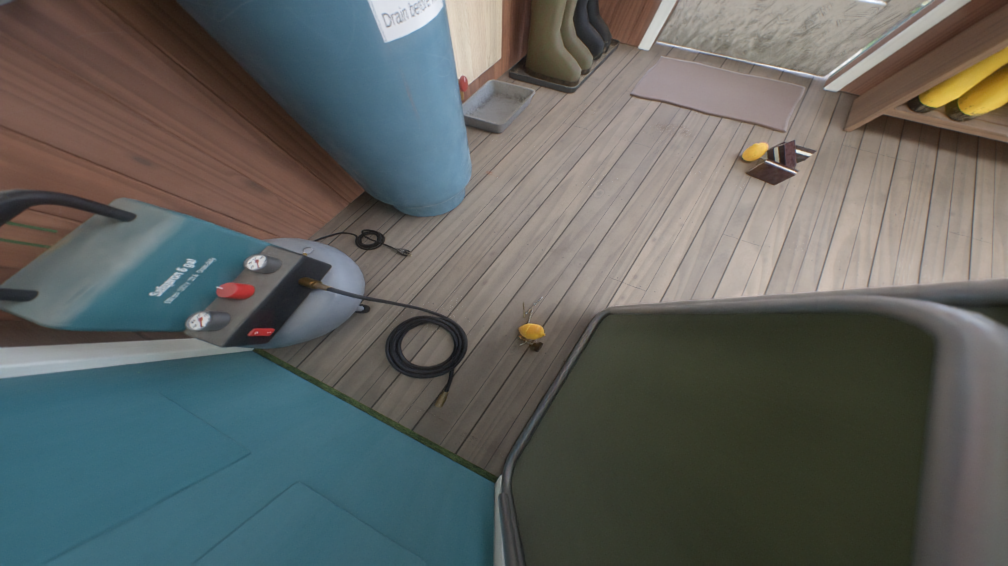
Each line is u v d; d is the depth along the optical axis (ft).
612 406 1.141
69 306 0.834
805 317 0.715
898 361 0.515
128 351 1.253
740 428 0.669
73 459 0.767
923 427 0.440
